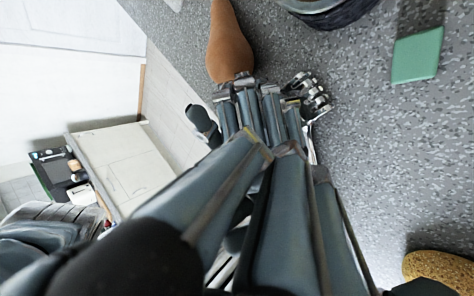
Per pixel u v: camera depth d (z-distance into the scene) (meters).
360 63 0.180
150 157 2.235
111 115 2.363
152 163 2.200
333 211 0.062
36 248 0.171
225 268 0.408
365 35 0.172
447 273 0.173
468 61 0.142
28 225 0.204
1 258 0.150
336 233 0.054
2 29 1.293
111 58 1.835
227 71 0.216
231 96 0.161
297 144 0.069
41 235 0.181
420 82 0.160
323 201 0.066
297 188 0.050
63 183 1.784
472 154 0.157
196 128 0.159
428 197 0.183
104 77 1.945
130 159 2.097
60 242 0.186
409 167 0.184
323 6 0.117
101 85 1.989
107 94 2.110
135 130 2.364
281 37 0.219
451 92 0.152
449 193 0.173
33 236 0.177
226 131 0.161
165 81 1.982
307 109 0.202
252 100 0.154
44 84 1.674
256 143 0.056
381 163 0.197
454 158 0.163
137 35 1.846
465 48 0.141
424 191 0.183
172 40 0.345
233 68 0.213
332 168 0.233
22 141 1.933
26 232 0.178
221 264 0.421
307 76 0.211
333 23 0.166
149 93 2.298
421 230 0.196
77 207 0.262
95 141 2.030
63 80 1.738
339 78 0.195
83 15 1.497
